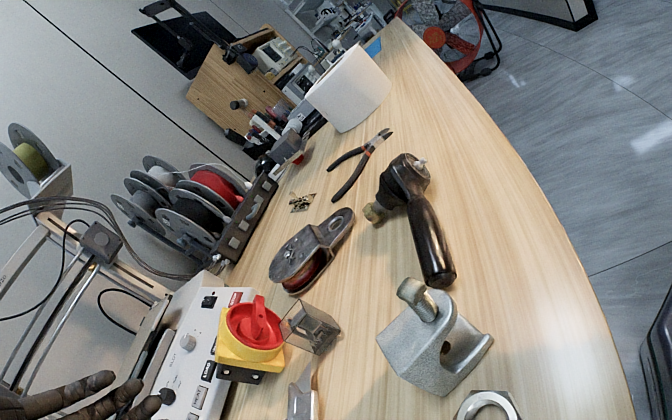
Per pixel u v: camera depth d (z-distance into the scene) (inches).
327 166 17.93
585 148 29.25
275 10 95.99
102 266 17.41
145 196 25.16
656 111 21.06
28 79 22.01
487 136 7.70
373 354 6.30
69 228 16.52
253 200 23.03
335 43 56.51
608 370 2.53
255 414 7.98
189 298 14.47
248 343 7.71
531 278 4.43
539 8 49.39
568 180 29.58
